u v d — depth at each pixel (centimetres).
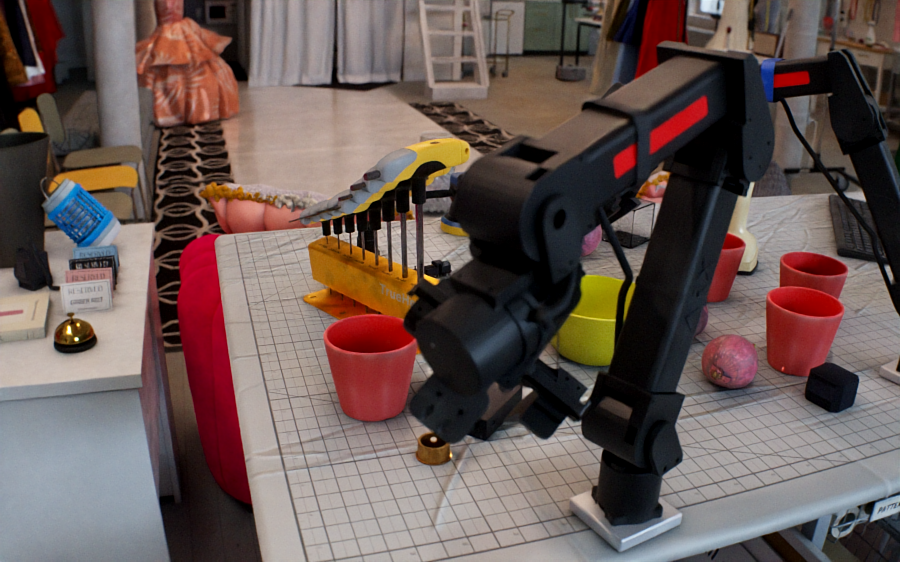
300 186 532.2
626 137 56.5
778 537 100.8
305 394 100.0
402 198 108.2
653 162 59.7
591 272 141.8
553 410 65.8
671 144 60.7
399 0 945.8
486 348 52.4
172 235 435.3
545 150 54.6
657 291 70.1
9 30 629.8
